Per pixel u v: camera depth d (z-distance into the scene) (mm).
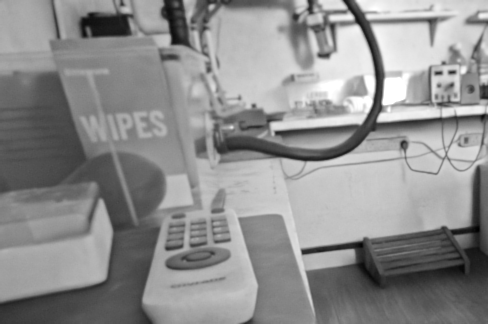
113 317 231
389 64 2324
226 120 1554
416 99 2415
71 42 448
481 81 2368
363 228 2610
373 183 2528
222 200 567
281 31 2170
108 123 481
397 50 2309
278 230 351
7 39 1321
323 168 2441
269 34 2164
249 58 2182
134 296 254
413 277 2444
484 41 2382
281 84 2252
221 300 204
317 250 2553
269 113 1870
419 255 2444
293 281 259
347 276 2511
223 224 295
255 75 2213
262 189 656
